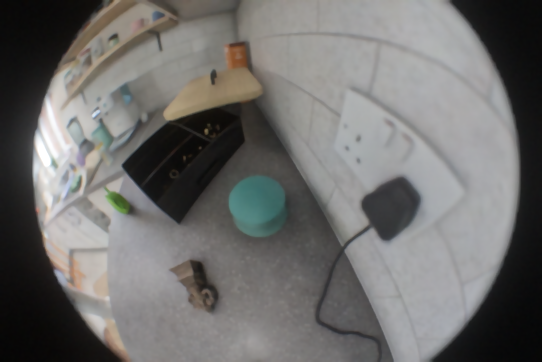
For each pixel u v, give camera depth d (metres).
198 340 0.116
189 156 0.324
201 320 0.148
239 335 0.138
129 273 0.174
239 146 0.429
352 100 0.129
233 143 0.395
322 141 0.230
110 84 0.442
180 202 0.268
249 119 0.539
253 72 0.536
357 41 0.093
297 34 0.174
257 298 0.187
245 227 0.214
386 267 0.134
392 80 0.083
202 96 0.263
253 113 0.570
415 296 0.077
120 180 0.462
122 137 0.526
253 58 0.469
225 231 0.269
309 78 0.201
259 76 0.468
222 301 0.180
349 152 0.162
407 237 0.097
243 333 0.141
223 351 0.109
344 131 0.159
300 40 0.175
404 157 0.090
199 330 0.133
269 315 0.167
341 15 0.087
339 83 0.147
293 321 0.158
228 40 0.658
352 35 0.094
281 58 0.261
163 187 0.274
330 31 0.115
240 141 0.424
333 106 0.175
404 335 0.061
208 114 0.414
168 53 0.557
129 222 0.262
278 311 0.171
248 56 0.536
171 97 0.778
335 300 0.176
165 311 0.143
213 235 0.262
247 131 0.485
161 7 0.147
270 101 0.436
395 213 0.083
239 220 0.204
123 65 0.424
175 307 0.155
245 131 0.485
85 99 0.332
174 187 0.246
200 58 0.680
